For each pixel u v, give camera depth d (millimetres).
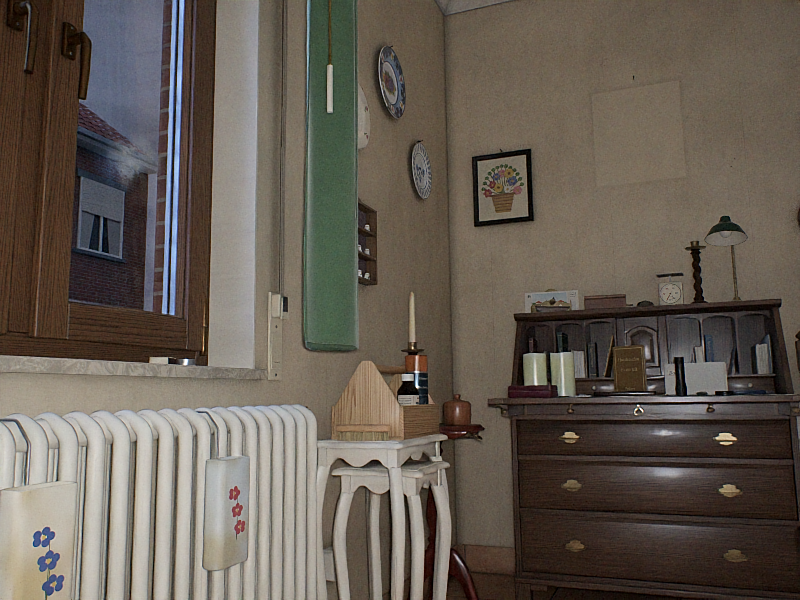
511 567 2927
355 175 1573
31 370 1060
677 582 2276
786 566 2163
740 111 2824
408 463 1870
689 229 2840
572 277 2991
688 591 2248
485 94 3245
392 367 1934
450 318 3153
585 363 2721
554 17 3167
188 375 1401
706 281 2792
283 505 1546
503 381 3045
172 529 1356
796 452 2191
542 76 3153
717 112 2856
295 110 1926
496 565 2951
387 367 1896
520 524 2485
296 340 1850
